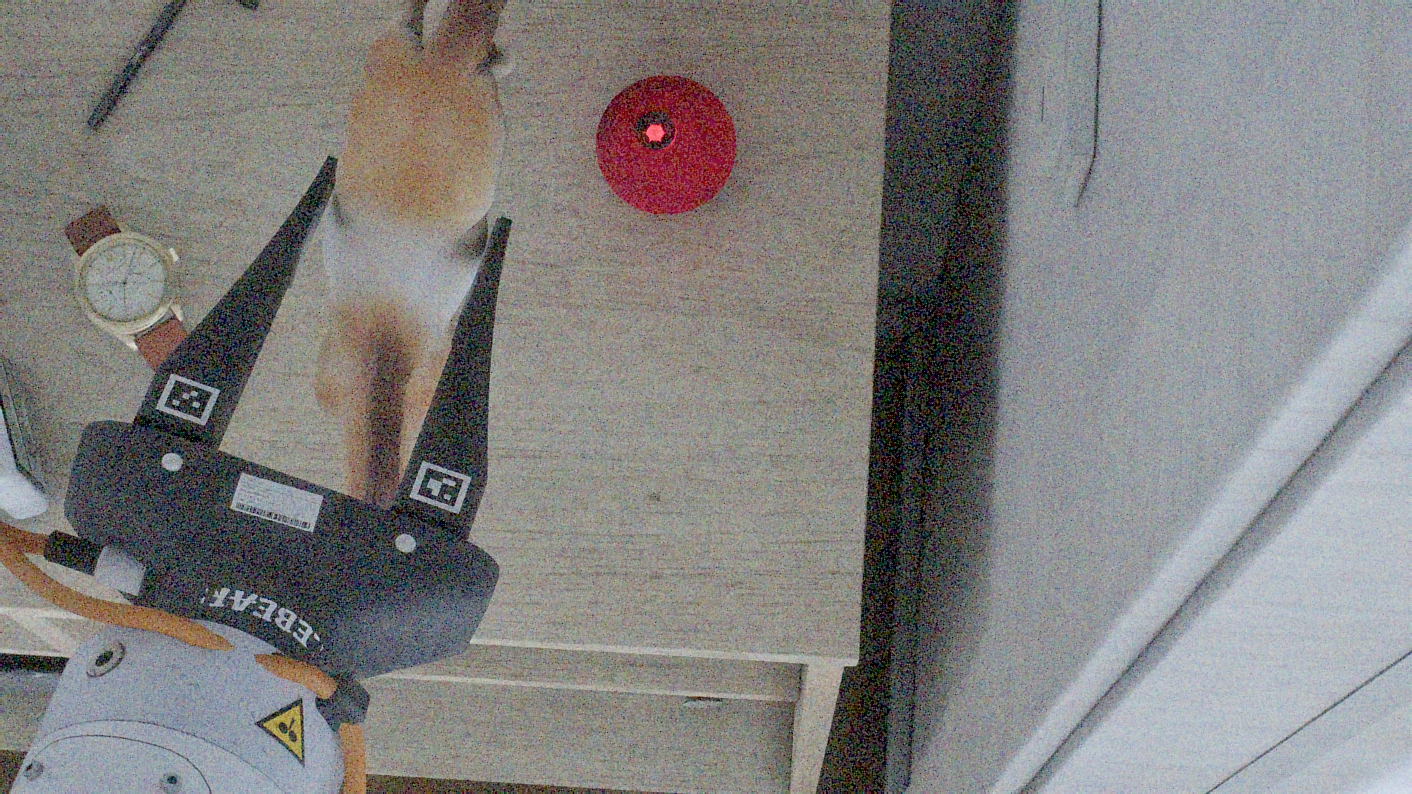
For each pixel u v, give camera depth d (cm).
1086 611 81.5
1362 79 45.4
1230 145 59.1
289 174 139.0
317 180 97.9
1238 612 67.9
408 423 99.4
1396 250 42.4
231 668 80.8
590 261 137.9
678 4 140.5
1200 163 73.8
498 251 98.0
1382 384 49.0
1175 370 65.7
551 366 136.9
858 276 137.6
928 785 154.4
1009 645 107.3
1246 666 75.6
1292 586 64.4
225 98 139.9
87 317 132.1
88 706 80.1
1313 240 49.0
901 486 209.7
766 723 202.9
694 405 136.5
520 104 139.6
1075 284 104.9
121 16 140.8
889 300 209.8
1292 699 80.8
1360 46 45.7
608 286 137.7
